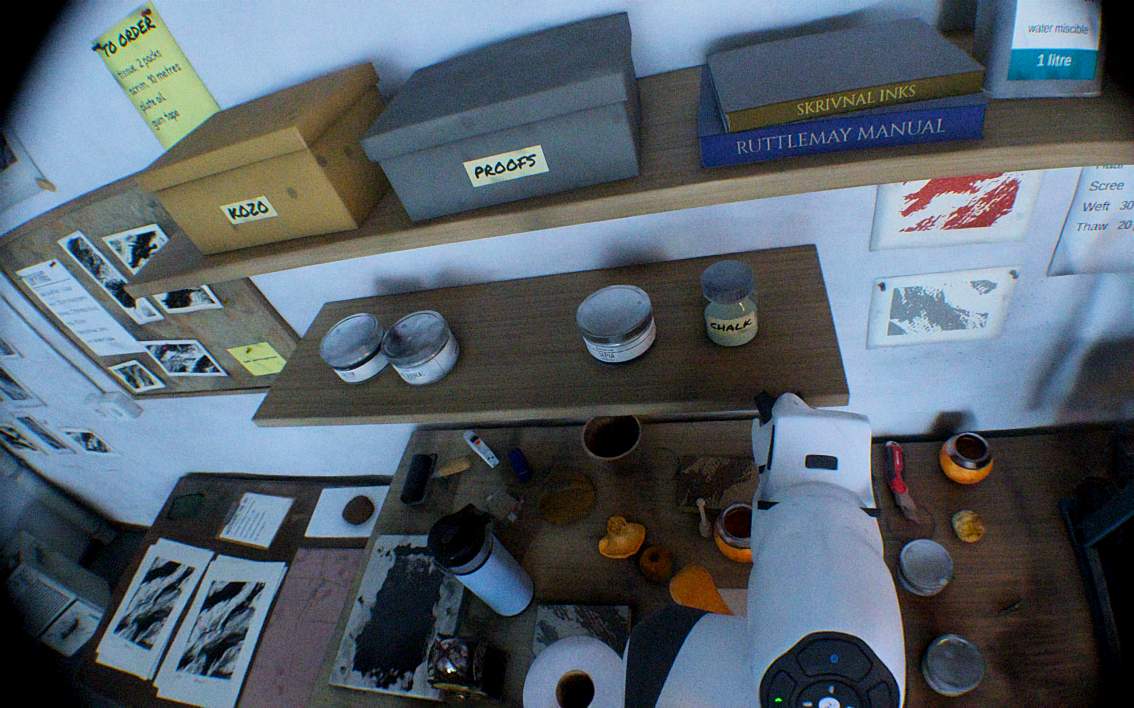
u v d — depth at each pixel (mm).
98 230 907
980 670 698
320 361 864
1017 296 756
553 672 608
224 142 493
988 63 397
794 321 660
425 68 550
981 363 867
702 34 570
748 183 418
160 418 1478
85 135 765
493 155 453
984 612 788
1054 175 611
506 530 1013
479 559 745
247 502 1561
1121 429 631
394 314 897
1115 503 610
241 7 601
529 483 1070
